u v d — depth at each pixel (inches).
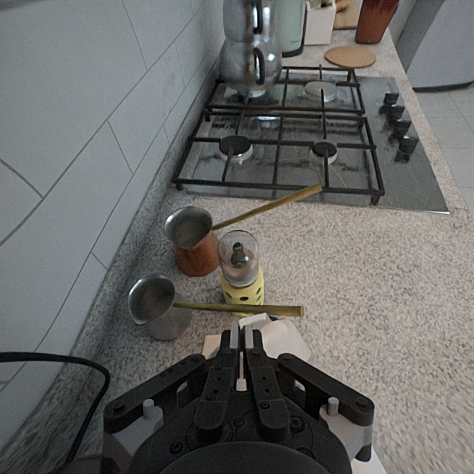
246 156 23.52
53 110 10.82
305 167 22.79
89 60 12.52
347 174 22.10
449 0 83.78
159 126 20.09
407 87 31.08
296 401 5.84
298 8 33.54
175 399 5.38
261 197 20.93
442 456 11.81
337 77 32.59
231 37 24.87
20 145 9.71
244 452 2.76
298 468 2.73
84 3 12.63
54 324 11.70
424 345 14.21
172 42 20.53
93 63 12.74
